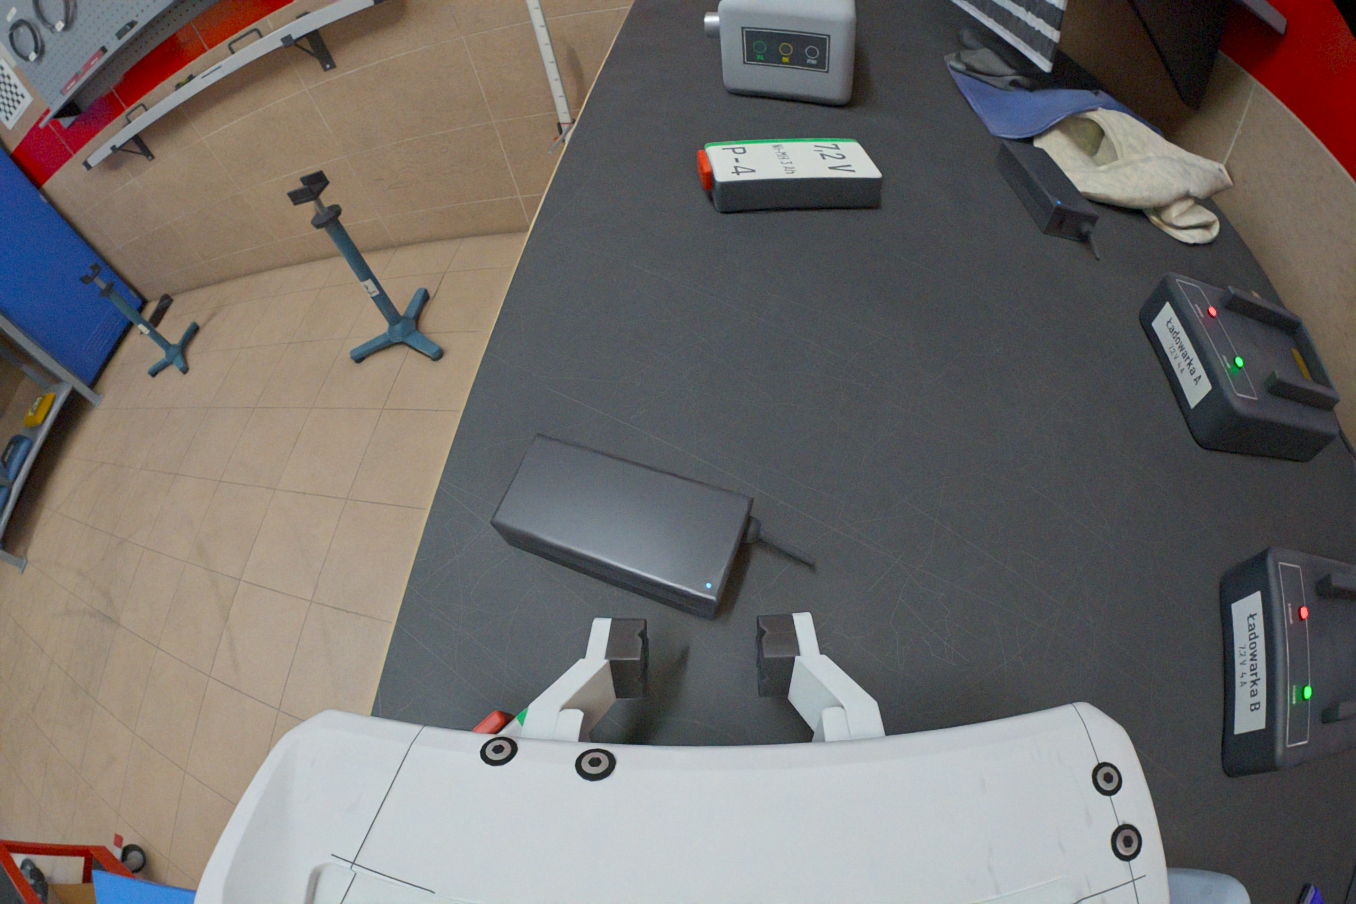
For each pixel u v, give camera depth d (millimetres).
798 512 190
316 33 1107
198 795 1059
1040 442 173
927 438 189
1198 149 198
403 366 1586
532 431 236
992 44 322
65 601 1537
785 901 62
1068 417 173
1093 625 134
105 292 1592
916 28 412
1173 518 135
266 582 1328
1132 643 123
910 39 393
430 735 106
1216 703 92
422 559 218
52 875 965
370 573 1264
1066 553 150
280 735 1104
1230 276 165
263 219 1872
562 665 184
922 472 183
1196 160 165
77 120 1298
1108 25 253
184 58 1137
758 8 275
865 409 202
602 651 132
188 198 1766
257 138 1485
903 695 149
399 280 1823
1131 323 181
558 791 90
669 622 183
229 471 1578
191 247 2065
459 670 191
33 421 1875
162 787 1086
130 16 919
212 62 1170
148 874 954
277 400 1678
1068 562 148
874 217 255
